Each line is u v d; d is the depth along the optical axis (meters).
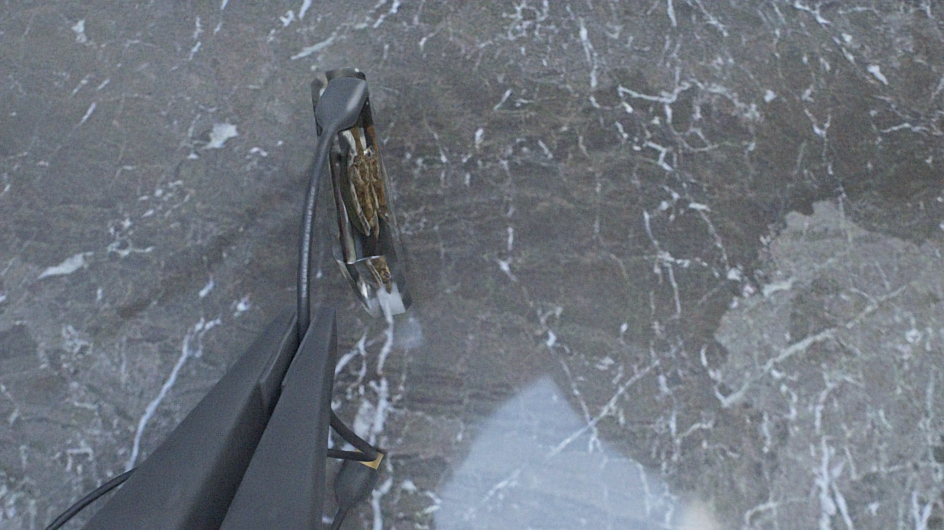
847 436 0.263
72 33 0.334
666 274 0.286
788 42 0.323
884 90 0.313
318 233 0.296
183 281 0.290
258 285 0.288
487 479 0.260
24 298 0.289
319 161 0.176
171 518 0.112
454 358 0.276
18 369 0.279
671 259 0.288
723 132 0.308
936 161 0.301
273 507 0.116
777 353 0.274
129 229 0.298
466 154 0.307
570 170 0.303
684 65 0.320
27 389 0.276
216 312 0.285
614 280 0.286
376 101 0.317
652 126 0.309
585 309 0.282
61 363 0.279
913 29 0.324
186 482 0.120
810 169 0.301
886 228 0.291
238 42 0.330
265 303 0.286
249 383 0.147
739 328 0.278
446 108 0.315
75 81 0.324
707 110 0.311
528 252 0.291
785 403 0.267
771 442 0.263
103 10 0.338
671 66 0.320
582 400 0.270
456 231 0.294
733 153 0.304
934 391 0.267
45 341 0.282
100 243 0.296
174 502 0.115
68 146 0.313
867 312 0.279
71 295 0.289
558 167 0.304
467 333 0.280
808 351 0.274
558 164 0.304
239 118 0.315
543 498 0.258
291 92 0.320
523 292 0.285
